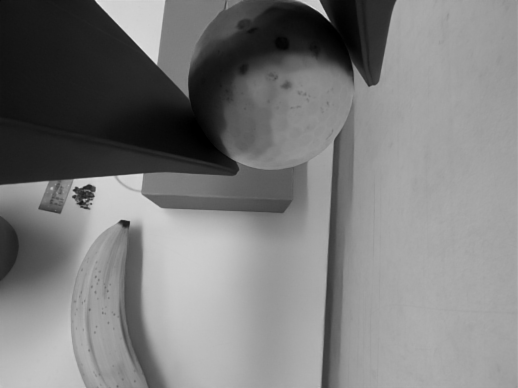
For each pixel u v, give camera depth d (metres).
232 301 0.288
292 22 0.068
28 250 0.284
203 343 0.278
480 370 0.130
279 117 0.069
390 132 0.244
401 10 0.249
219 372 0.274
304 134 0.073
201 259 0.294
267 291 0.292
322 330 0.289
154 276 0.287
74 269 0.283
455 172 0.160
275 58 0.066
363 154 0.300
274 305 0.290
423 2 0.214
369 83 0.084
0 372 0.261
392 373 0.200
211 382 0.272
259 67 0.066
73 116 0.053
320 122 0.073
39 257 0.283
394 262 0.214
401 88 0.233
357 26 0.061
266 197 0.251
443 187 0.168
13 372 0.262
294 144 0.074
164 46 0.274
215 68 0.069
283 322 0.287
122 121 0.063
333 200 0.390
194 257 0.294
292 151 0.076
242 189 0.251
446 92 0.175
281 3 0.071
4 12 0.052
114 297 0.255
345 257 0.319
